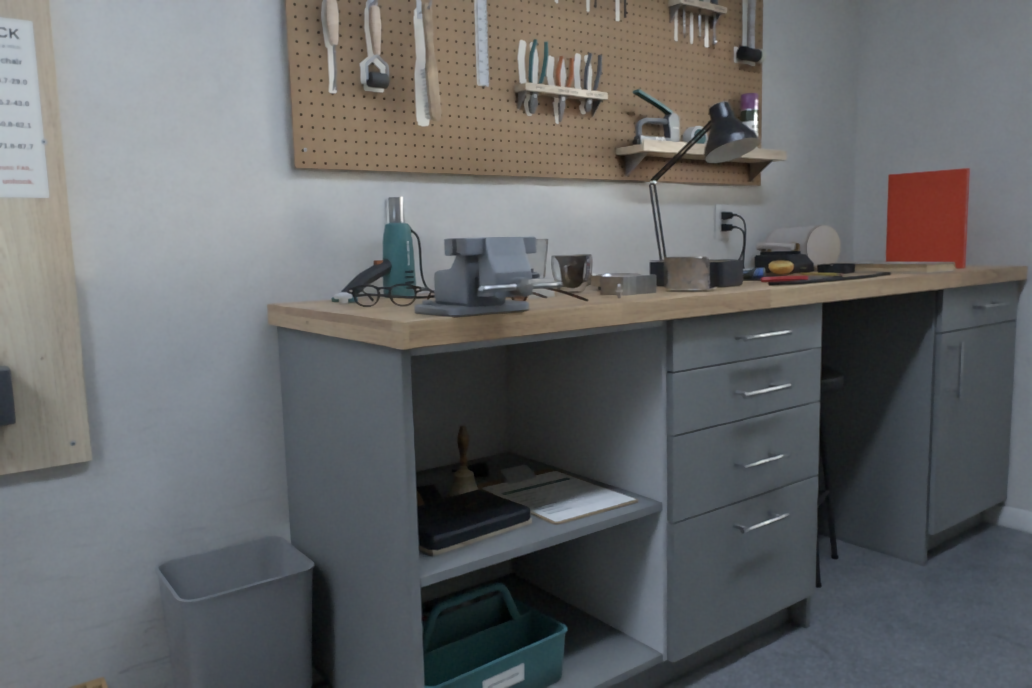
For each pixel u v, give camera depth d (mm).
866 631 2016
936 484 2363
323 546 1610
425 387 1936
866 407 2503
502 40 1987
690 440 1671
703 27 2424
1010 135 2588
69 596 1525
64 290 1459
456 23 1904
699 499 1706
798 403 1898
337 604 1578
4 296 1404
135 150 1528
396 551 1340
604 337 1763
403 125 1842
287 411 1706
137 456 1577
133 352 1556
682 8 2345
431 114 1815
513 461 2010
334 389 1489
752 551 1837
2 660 1466
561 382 1901
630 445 1729
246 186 1660
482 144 1978
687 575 1703
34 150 1411
